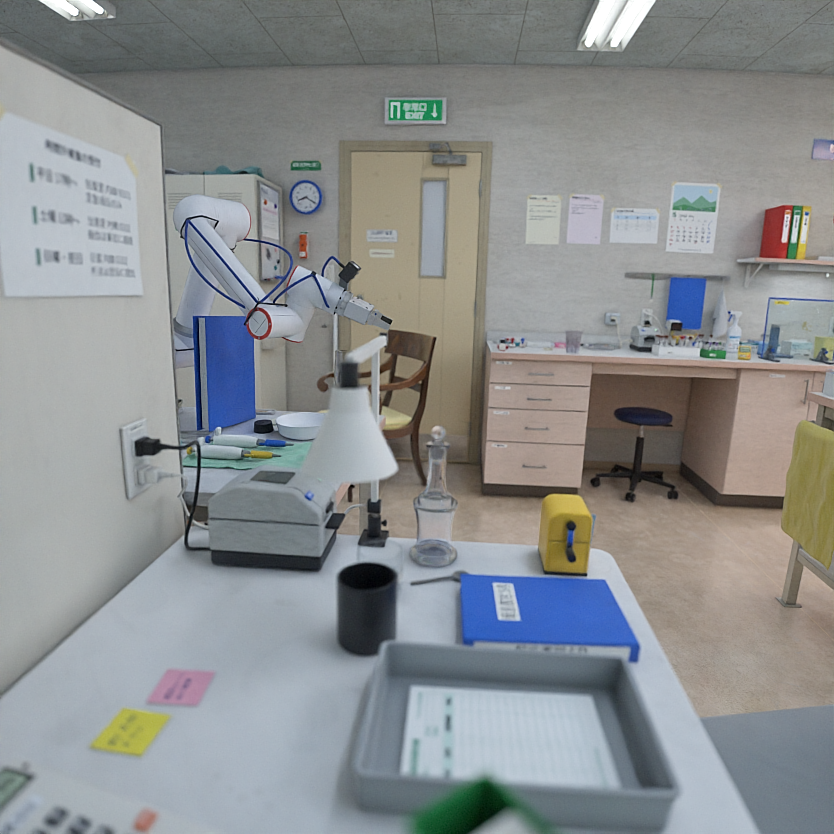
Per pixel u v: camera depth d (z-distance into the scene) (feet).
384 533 3.545
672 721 2.044
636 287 11.846
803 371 9.815
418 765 1.800
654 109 11.064
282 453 4.535
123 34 9.851
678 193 11.370
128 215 2.878
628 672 2.071
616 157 11.322
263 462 4.251
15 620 2.213
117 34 9.845
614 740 1.941
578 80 11.063
